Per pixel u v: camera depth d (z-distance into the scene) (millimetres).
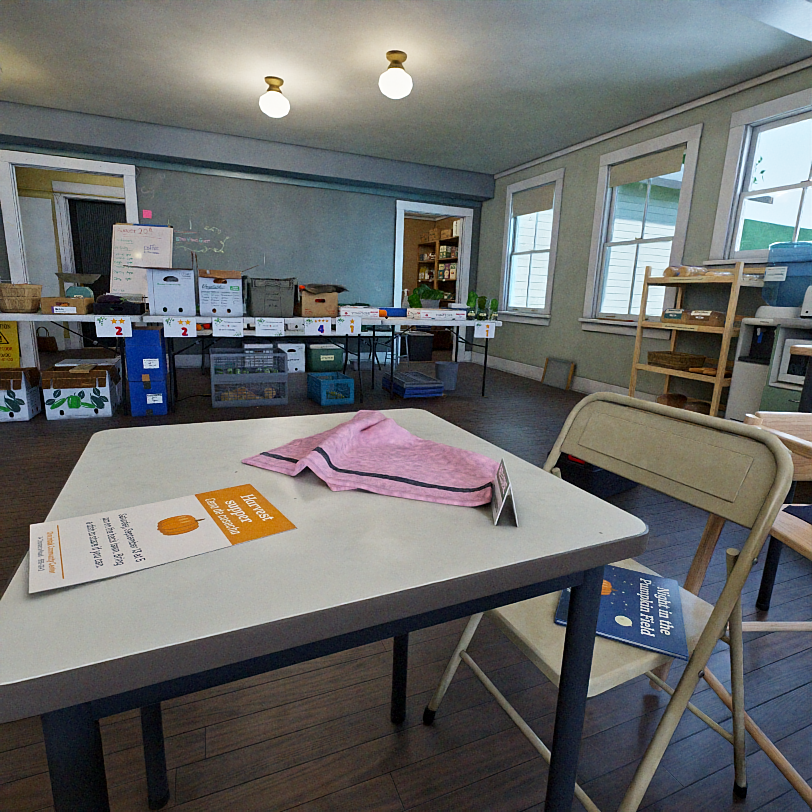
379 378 5665
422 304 4879
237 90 4061
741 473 813
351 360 6105
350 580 414
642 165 4408
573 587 568
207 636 342
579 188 5145
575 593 565
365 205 6290
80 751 353
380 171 5958
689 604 902
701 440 888
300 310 4110
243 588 397
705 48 3113
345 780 996
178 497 562
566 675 587
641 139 4408
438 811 943
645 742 1108
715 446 864
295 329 5833
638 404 1013
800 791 830
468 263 7005
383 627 451
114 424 3429
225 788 971
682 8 2701
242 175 5655
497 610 863
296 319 3941
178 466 658
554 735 616
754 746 1109
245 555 446
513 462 725
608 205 4860
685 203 4024
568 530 518
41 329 6793
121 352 3662
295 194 5939
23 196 6540
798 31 2427
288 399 4411
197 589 394
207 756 1036
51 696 304
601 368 4991
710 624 760
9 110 4537
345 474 630
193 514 521
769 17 2319
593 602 558
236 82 3903
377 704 1183
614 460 1013
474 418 3982
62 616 356
